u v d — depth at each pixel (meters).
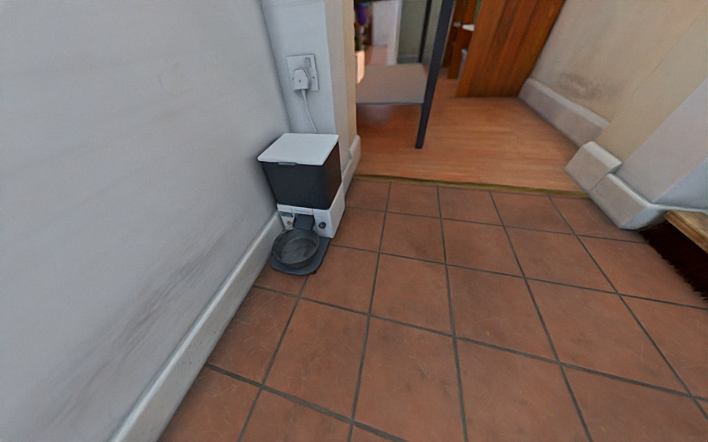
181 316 0.417
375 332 0.490
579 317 0.478
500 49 1.494
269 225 0.659
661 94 0.599
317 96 0.637
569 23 1.214
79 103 0.251
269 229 0.658
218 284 0.501
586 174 0.784
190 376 0.439
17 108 0.211
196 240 0.428
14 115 0.210
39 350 0.245
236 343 0.498
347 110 0.806
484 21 1.423
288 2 0.504
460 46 2.063
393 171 0.997
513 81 1.593
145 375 0.365
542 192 0.798
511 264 0.590
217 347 0.495
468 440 0.356
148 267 0.347
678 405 0.365
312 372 0.444
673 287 0.509
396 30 2.169
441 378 0.419
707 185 0.527
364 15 4.586
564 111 1.142
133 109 0.301
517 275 0.565
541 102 1.346
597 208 0.717
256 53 0.524
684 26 0.692
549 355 0.431
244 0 0.467
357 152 1.026
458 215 0.748
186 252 0.410
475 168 0.958
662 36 0.750
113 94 0.279
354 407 0.399
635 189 0.632
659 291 0.505
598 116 0.952
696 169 0.512
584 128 1.003
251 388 0.432
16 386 0.232
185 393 0.432
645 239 0.613
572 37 1.177
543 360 0.428
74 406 0.281
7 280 0.218
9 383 0.228
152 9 0.308
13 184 0.214
